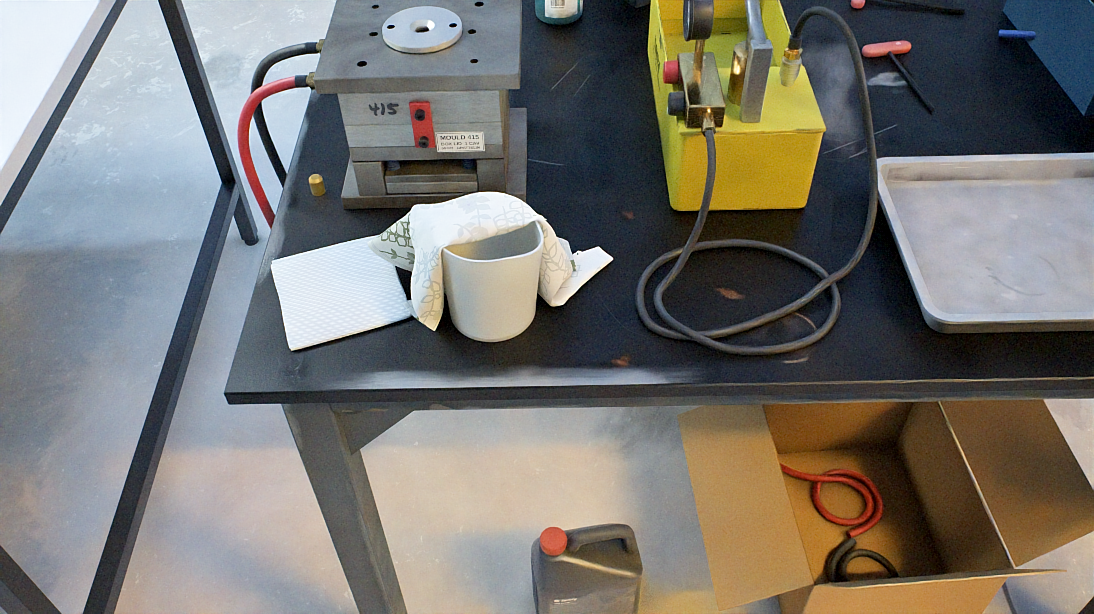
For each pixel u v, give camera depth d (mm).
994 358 1057
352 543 1374
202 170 2752
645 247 1196
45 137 1450
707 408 1863
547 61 1498
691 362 1064
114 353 2270
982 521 1660
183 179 2725
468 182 1231
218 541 1913
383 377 1059
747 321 1092
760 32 1094
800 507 1924
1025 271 1142
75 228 2589
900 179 1253
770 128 1144
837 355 1066
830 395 1120
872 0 1602
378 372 1066
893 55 1466
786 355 1068
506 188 1243
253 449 2067
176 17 2031
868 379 1041
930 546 1857
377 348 1091
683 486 1974
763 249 1183
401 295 1134
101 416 2140
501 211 1036
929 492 1869
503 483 1990
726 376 1049
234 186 2352
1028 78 1431
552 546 1570
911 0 1578
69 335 2315
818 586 1561
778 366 1057
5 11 1611
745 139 1152
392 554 1883
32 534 1935
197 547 1905
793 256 1167
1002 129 1346
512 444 2058
